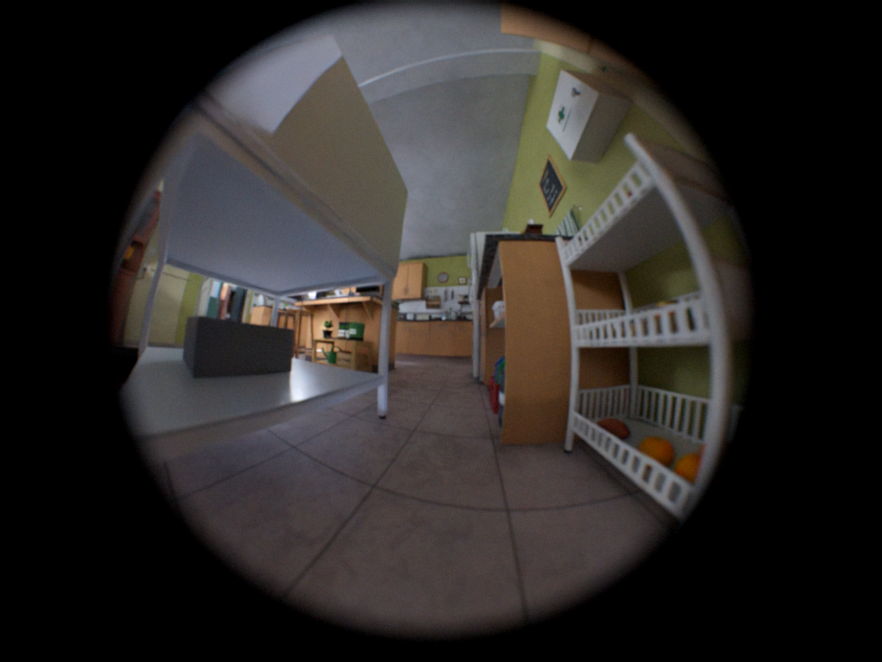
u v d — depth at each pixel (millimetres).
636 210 183
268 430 406
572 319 450
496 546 149
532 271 578
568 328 513
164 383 137
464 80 690
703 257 77
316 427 523
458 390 1262
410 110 969
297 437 425
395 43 413
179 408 110
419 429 628
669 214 150
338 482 286
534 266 579
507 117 957
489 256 760
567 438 389
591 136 334
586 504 181
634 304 409
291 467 286
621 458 181
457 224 2746
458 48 452
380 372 734
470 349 2911
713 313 70
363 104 385
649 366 330
